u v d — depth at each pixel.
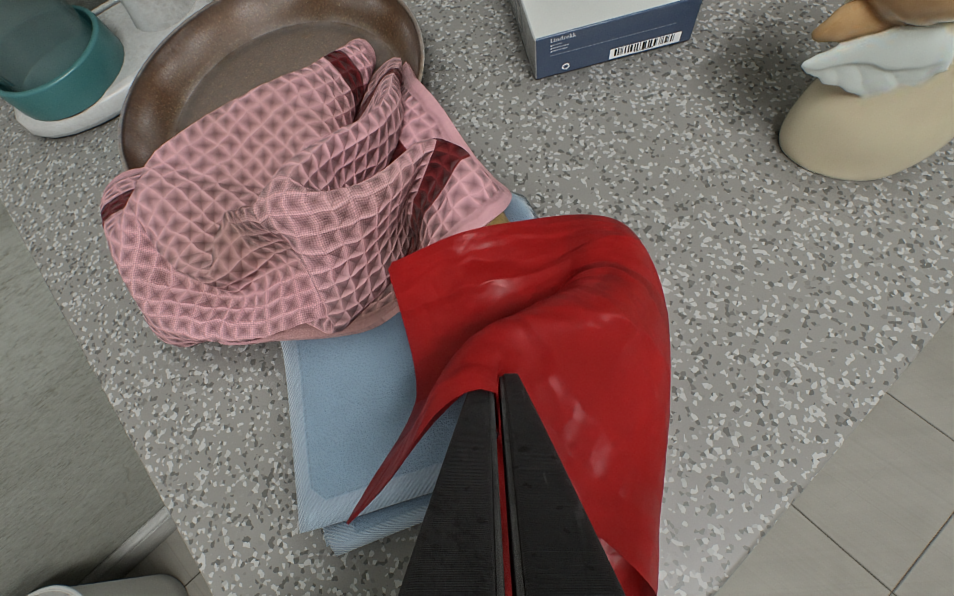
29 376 0.606
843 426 0.202
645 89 0.283
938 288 0.217
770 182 0.249
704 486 0.202
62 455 0.737
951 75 0.187
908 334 0.211
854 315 0.218
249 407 0.248
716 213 0.247
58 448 0.721
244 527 0.226
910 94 0.197
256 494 0.231
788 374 0.213
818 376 0.211
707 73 0.280
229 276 0.215
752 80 0.274
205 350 0.265
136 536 1.043
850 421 0.203
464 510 0.079
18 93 0.312
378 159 0.231
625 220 0.254
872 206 0.235
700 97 0.275
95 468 0.810
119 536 1.006
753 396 0.212
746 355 0.219
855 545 0.920
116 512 0.940
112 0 0.395
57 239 0.313
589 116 0.282
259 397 0.249
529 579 0.067
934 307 0.214
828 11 0.283
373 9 0.324
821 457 0.199
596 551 0.071
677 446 0.209
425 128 0.256
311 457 0.212
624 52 0.290
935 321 0.212
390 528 0.204
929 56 0.184
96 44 0.323
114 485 0.878
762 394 0.212
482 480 0.086
